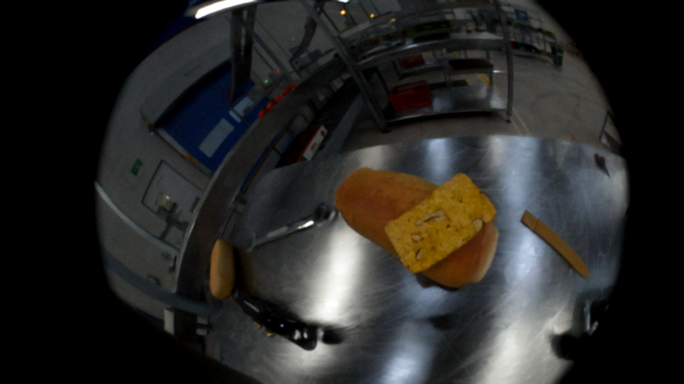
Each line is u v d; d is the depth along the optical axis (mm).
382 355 110
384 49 1065
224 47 1489
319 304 170
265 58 2823
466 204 90
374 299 147
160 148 1216
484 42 502
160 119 976
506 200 130
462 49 694
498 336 72
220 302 272
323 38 4557
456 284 94
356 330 135
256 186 474
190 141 1787
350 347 126
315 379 110
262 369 134
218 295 210
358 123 2040
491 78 1001
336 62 932
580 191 67
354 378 101
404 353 104
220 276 225
